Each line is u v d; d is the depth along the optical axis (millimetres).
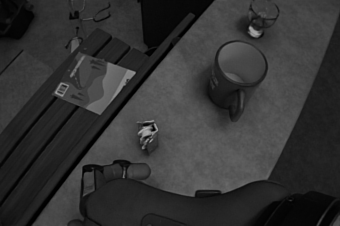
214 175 419
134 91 655
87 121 957
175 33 688
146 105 462
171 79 482
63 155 908
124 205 127
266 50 512
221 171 421
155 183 413
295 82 486
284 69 496
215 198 120
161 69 489
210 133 445
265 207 103
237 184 413
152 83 478
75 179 412
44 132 938
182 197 128
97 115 966
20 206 835
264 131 447
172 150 433
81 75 1024
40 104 980
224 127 449
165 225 114
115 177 205
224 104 441
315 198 91
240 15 545
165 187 411
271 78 487
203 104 464
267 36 525
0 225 785
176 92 472
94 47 1079
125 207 126
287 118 457
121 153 430
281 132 447
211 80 429
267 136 444
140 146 435
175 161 426
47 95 994
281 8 559
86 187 164
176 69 490
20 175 880
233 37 521
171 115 456
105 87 1005
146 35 1459
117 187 138
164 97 468
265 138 443
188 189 410
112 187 140
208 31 525
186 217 114
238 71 468
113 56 1063
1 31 1484
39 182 869
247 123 452
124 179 143
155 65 676
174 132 445
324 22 550
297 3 569
